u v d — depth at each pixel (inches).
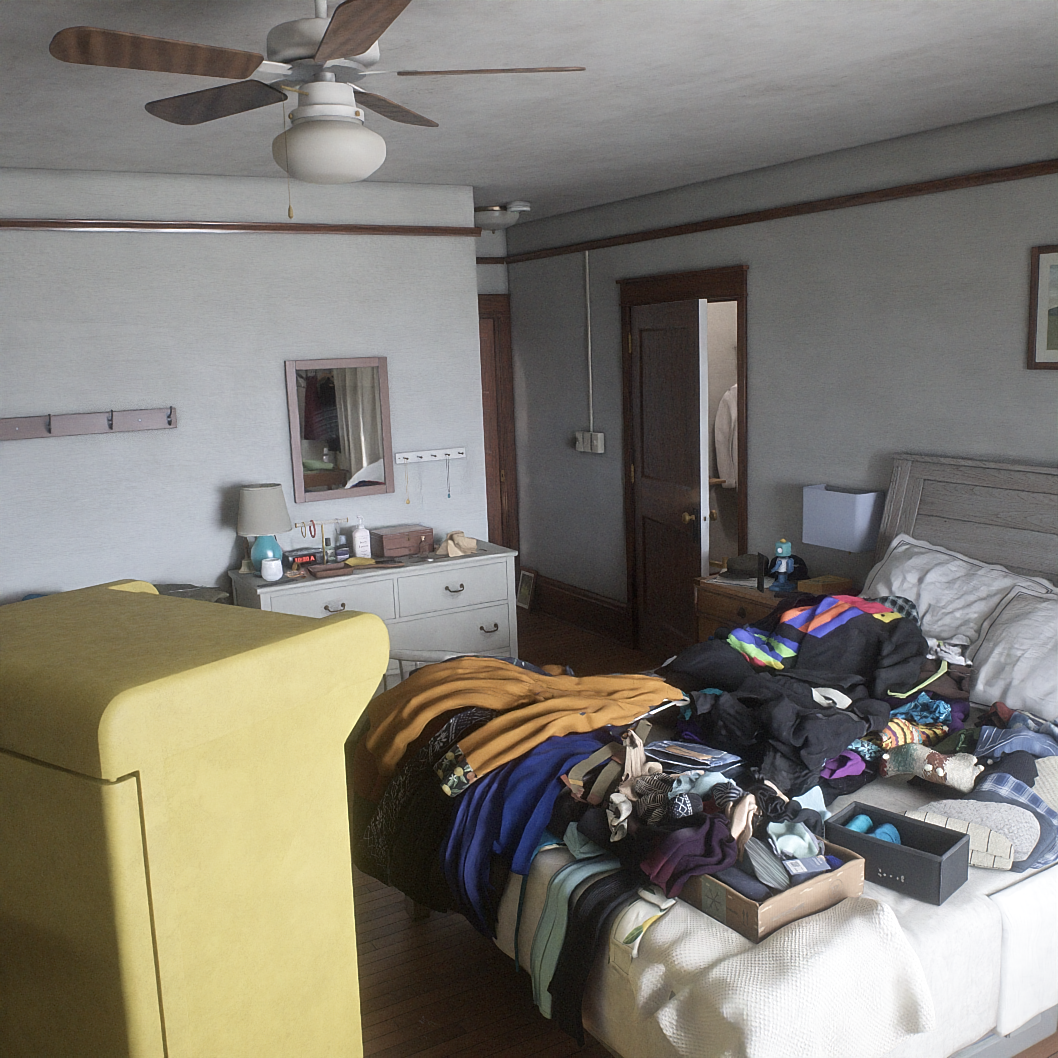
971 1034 87.56
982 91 136.01
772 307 196.08
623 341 236.88
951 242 160.91
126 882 66.09
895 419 174.48
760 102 139.02
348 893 86.06
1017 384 154.17
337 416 195.89
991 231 154.72
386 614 185.62
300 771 79.46
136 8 91.63
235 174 179.52
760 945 81.04
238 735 74.01
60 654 74.33
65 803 67.34
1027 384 152.76
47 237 167.81
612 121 148.13
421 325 202.44
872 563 173.21
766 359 199.15
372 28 72.63
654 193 222.07
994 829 94.48
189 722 69.49
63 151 152.93
